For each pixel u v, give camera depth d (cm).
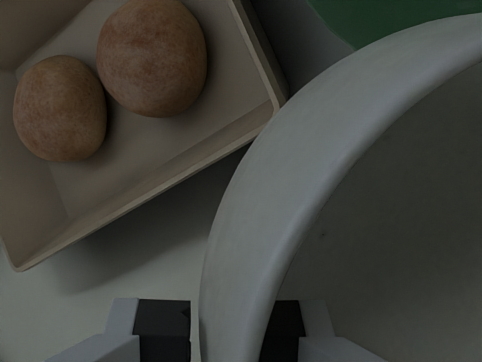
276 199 11.3
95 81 57.6
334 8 40.2
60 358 11.3
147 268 59.8
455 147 18.5
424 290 19.5
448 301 19.6
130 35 50.0
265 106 50.3
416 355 19.3
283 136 12.4
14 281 70.8
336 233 18.4
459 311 19.5
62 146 57.4
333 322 18.7
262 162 12.5
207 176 55.0
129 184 59.2
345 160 10.6
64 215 64.1
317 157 11.0
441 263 19.6
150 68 50.0
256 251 11.2
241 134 46.0
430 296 19.6
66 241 56.1
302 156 11.4
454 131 18.2
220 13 52.0
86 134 57.3
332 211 18.2
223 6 51.8
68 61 58.0
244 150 52.7
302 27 48.8
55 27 61.8
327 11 40.1
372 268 19.1
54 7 59.5
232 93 52.3
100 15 58.9
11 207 62.2
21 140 59.8
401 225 19.1
